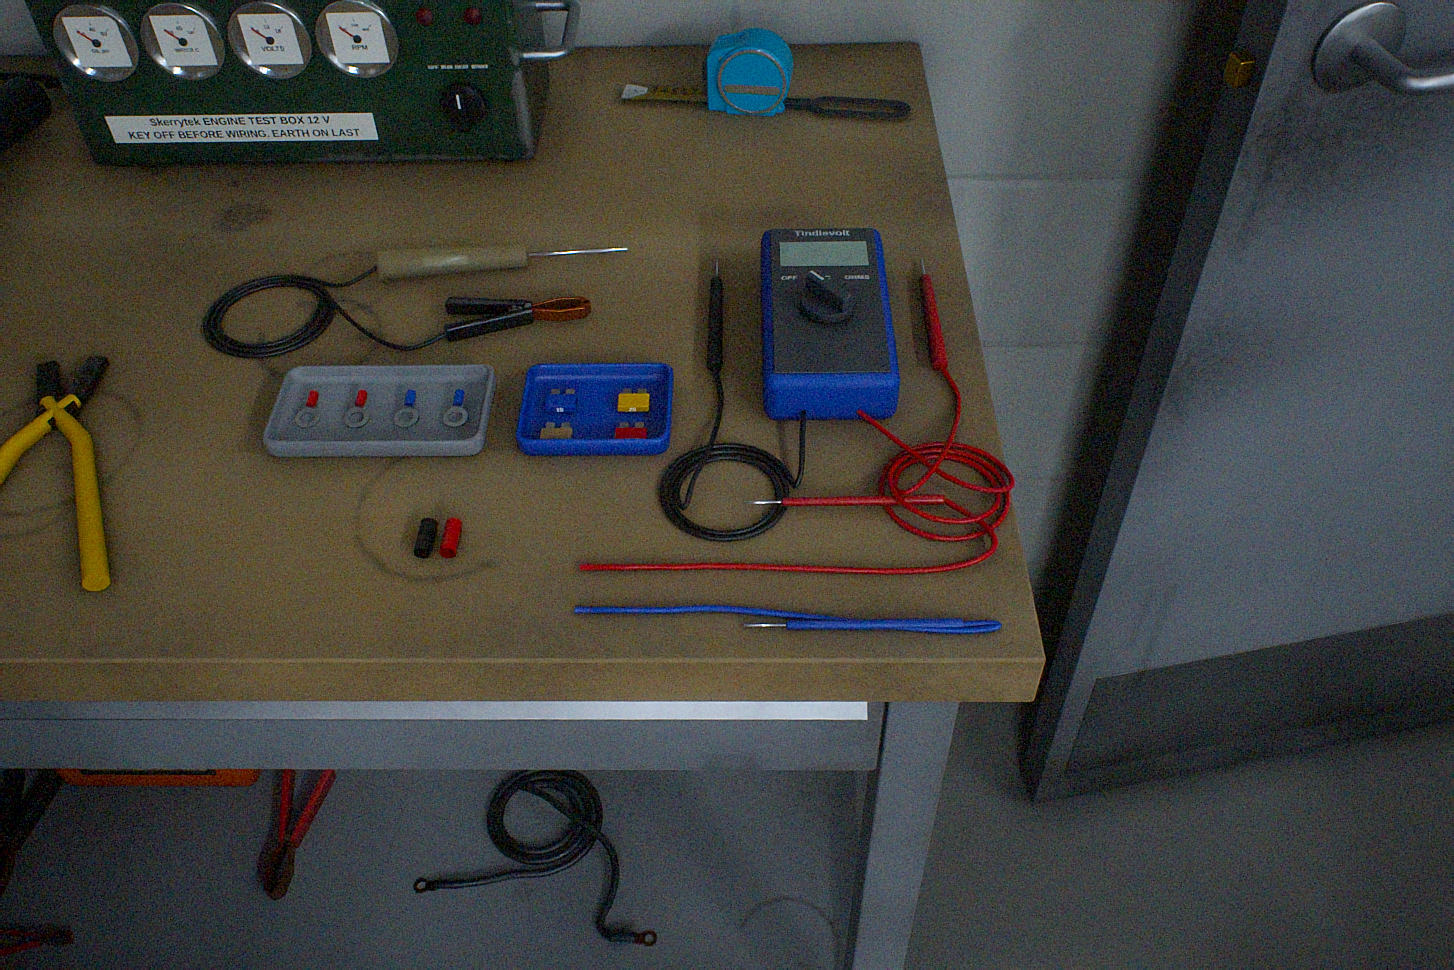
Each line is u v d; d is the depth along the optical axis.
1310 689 1.481
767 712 0.681
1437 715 1.599
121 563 0.686
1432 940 1.437
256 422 0.762
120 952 1.259
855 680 0.642
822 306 0.756
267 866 1.300
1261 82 0.854
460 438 0.743
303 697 0.662
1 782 1.398
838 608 0.652
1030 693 0.647
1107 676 1.370
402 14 0.867
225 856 1.329
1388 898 1.473
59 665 0.644
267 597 0.667
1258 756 1.583
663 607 0.651
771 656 0.632
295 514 0.708
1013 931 1.456
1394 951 1.429
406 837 1.339
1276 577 1.296
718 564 0.670
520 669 0.640
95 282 0.864
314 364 0.798
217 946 1.261
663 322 0.819
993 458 0.720
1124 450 1.148
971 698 0.651
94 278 0.868
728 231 0.887
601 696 0.656
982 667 0.631
